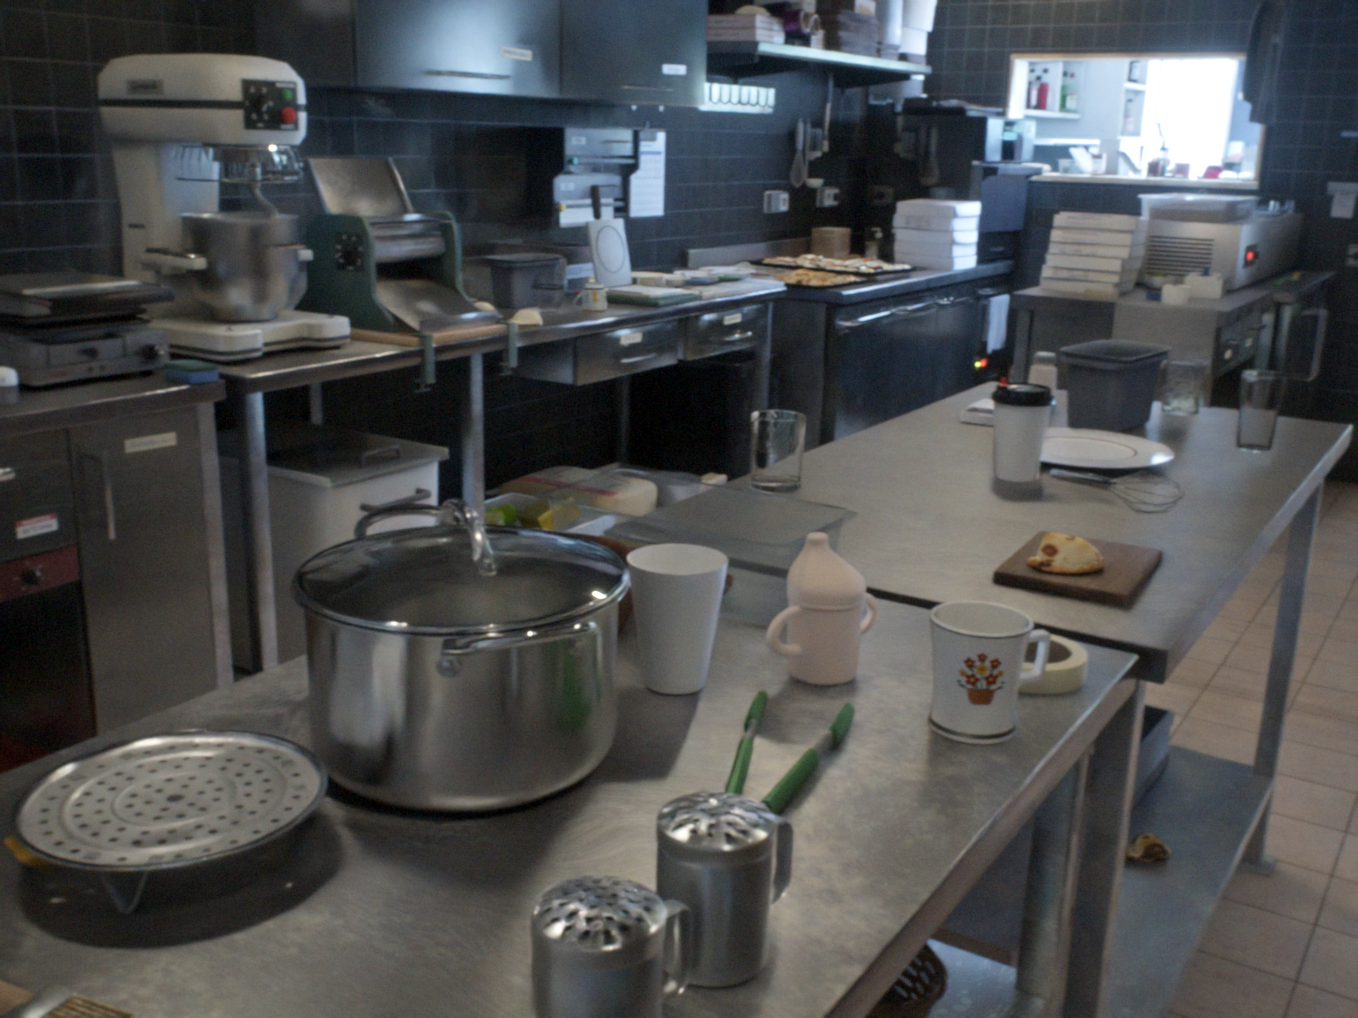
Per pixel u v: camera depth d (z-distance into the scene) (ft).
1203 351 14.006
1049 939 4.540
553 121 14.638
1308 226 18.874
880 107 21.415
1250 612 13.771
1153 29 19.408
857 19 17.497
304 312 10.184
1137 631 4.600
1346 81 18.248
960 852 3.137
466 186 13.649
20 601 8.594
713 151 17.470
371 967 2.649
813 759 3.450
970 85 20.999
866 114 21.035
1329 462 7.491
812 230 19.859
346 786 3.262
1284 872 8.822
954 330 19.529
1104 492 6.438
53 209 9.950
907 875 3.032
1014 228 20.500
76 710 8.514
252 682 3.986
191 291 9.919
